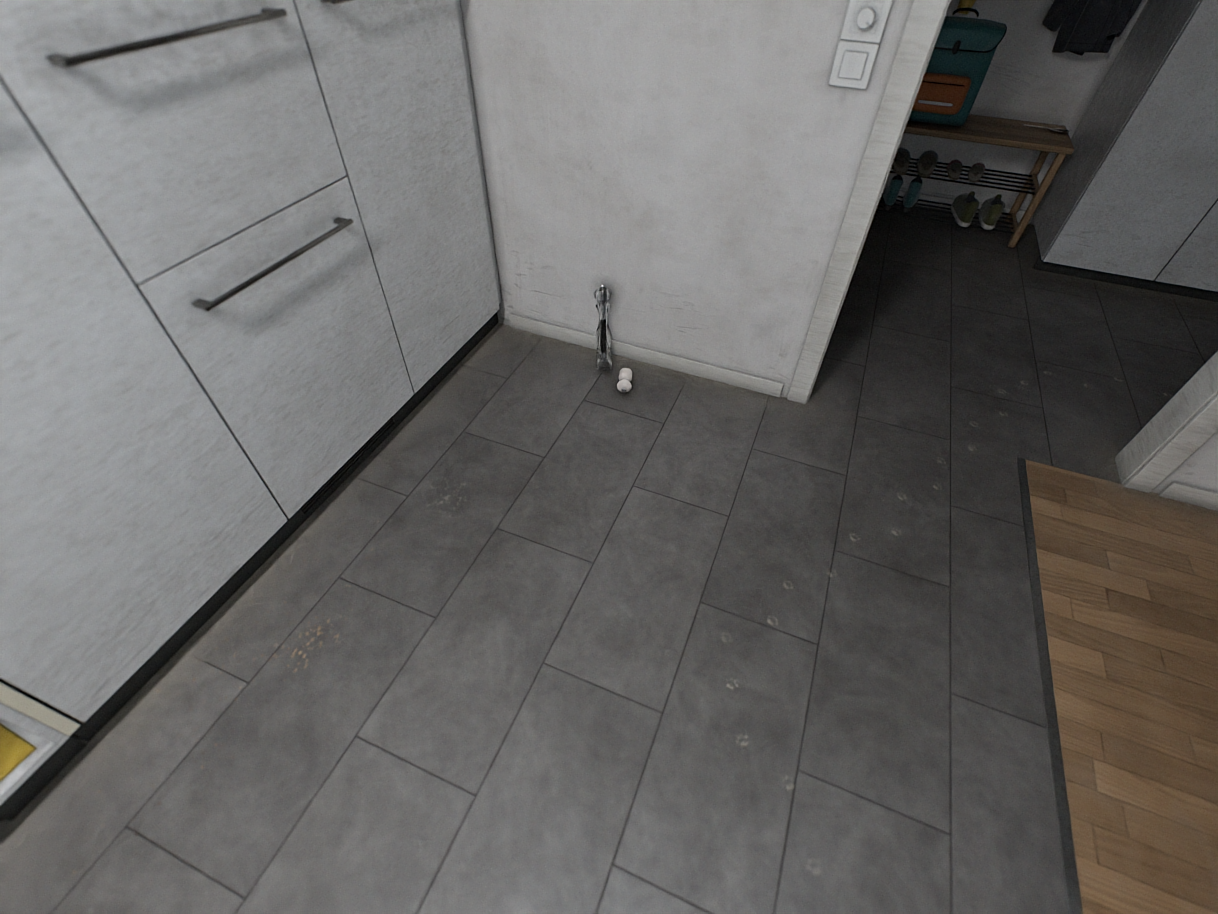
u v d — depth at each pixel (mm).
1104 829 1158
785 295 1793
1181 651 1420
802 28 1340
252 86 1105
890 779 1211
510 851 1112
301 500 1533
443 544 1594
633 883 1082
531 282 2136
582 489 1739
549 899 1063
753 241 1717
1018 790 1202
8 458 919
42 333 913
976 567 1574
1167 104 2137
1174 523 1692
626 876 1089
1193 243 2377
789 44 1369
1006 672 1374
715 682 1343
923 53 1281
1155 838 1150
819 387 2091
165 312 1075
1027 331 2360
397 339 1714
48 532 1002
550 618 1447
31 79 820
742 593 1505
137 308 1029
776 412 1994
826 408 2013
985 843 1137
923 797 1189
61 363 948
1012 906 1071
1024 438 1926
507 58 1634
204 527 1283
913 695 1332
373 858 1101
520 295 2198
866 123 1416
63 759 1192
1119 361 2229
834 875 1096
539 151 1783
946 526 1668
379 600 1473
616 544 1604
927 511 1705
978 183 3019
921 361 2209
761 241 1708
